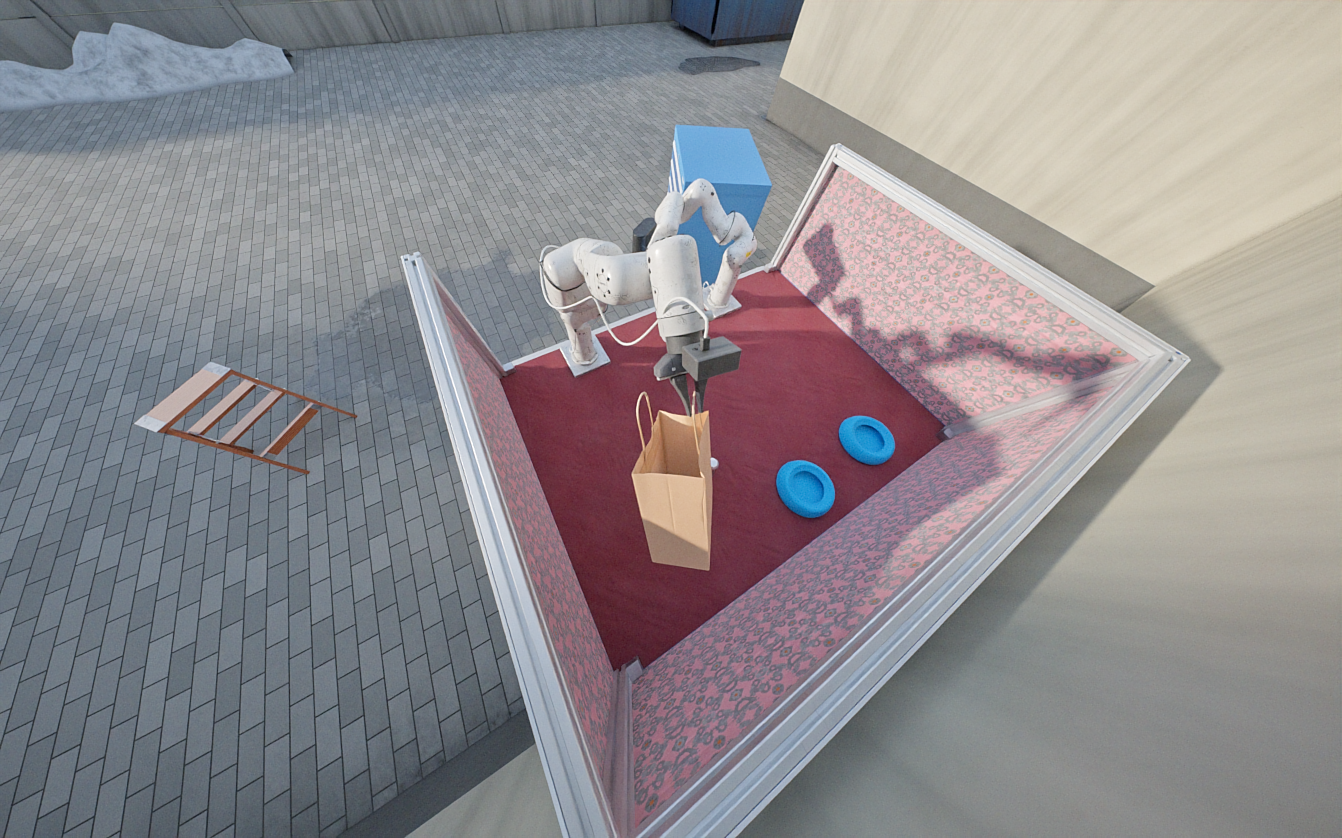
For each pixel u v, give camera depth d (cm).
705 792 33.5
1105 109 217.4
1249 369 71.4
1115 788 26.7
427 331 61.4
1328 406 50.1
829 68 353.0
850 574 66.6
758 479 107.9
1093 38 210.4
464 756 118.1
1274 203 182.1
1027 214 269.1
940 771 34.7
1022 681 38.5
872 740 41.9
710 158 163.2
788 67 391.0
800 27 361.2
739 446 113.5
